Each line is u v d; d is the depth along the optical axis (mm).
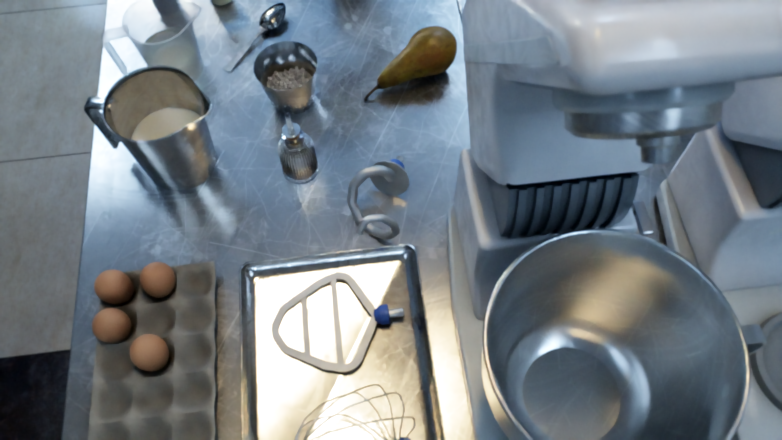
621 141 655
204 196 977
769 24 398
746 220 769
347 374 849
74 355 870
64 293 1831
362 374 849
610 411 774
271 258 930
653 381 759
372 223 953
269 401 835
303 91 990
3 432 1662
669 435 701
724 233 804
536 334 803
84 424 829
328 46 1106
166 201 974
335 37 1115
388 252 919
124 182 990
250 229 951
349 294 899
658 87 412
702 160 834
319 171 994
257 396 838
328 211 963
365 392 838
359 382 844
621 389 784
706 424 650
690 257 884
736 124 766
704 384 686
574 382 790
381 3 1149
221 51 1104
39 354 1753
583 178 693
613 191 695
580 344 808
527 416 771
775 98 690
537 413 775
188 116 968
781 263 846
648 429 738
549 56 439
